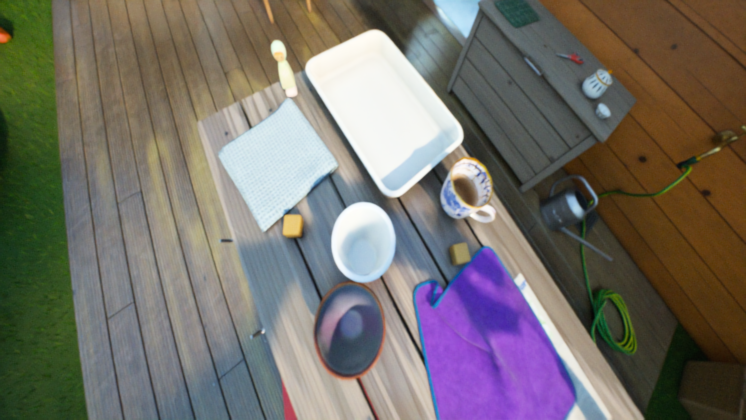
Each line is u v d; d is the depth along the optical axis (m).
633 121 1.107
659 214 1.159
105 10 1.502
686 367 1.156
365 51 0.430
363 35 0.406
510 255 0.339
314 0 1.812
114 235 1.017
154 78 1.354
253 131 0.344
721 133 0.860
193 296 0.982
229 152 0.327
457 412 0.259
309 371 0.256
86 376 0.827
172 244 1.042
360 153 0.317
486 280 0.318
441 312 0.284
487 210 0.303
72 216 1.017
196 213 1.109
